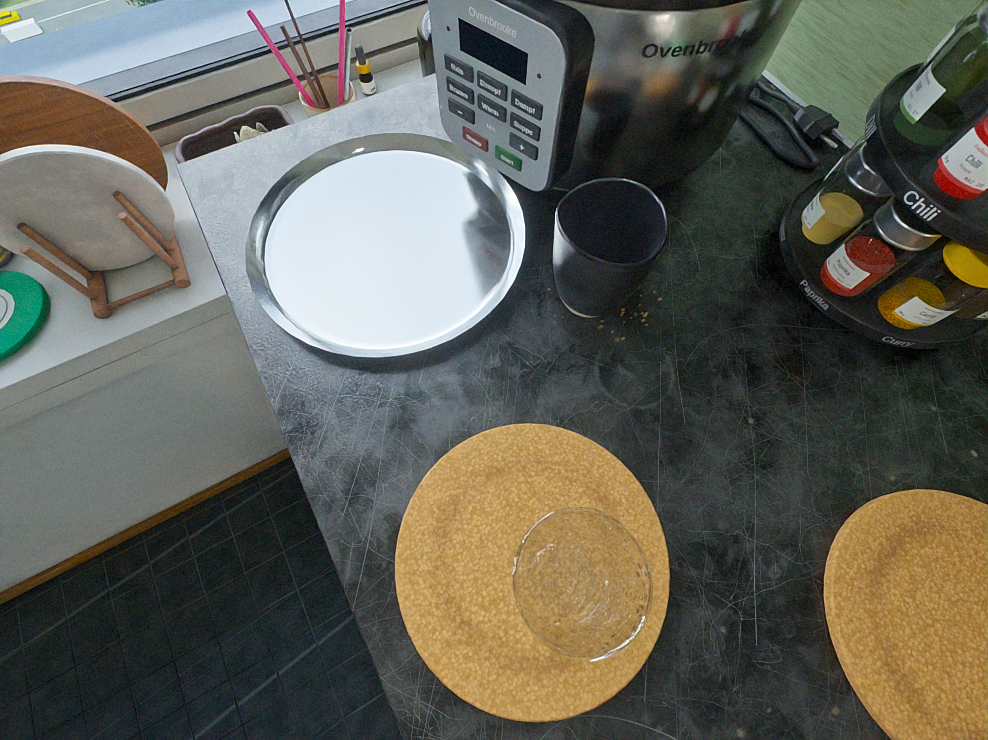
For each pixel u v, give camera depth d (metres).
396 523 0.350
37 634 1.094
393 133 0.494
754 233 0.464
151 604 1.122
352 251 0.447
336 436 0.376
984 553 0.337
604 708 0.305
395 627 0.323
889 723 0.296
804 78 0.524
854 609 0.322
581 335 0.416
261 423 1.066
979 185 0.283
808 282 0.406
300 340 0.410
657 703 0.307
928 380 0.402
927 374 0.405
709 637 0.322
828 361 0.409
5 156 0.512
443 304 0.424
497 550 0.334
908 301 0.365
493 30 0.310
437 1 0.321
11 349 0.621
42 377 0.629
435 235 0.456
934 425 0.386
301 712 1.040
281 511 1.212
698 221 0.469
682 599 0.332
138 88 0.718
